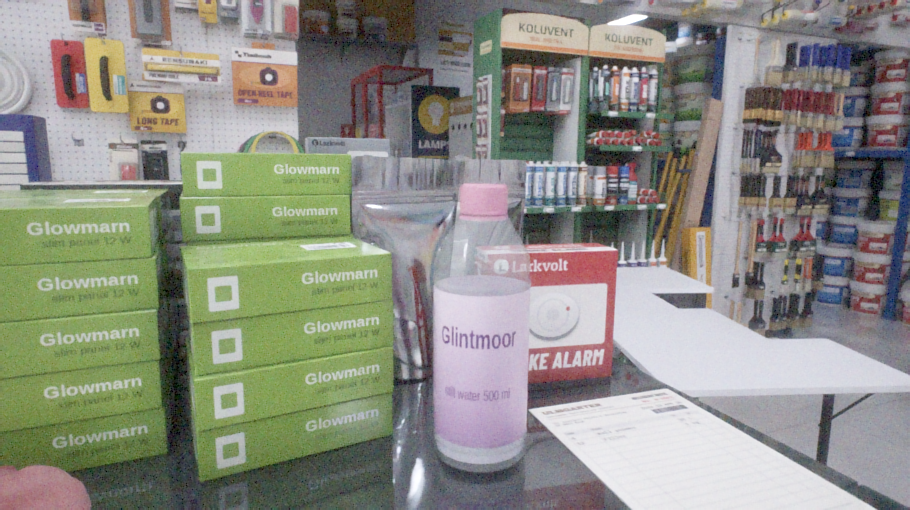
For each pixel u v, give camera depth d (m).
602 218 3.522
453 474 0.417
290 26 2.347
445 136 3.966
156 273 0.403
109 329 0.393
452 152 3.849
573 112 3.099
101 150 2.206
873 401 3.007
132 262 0.395
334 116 6.739
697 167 3.453
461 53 7.255
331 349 0.420
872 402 2.994
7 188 0.778
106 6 2.144
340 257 0.412
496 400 0.390
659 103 3.193
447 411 0.400
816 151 3.716
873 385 1.260
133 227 0.392
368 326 0.431
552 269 0.528
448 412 0.400
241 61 2.273
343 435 0.433
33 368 0.378
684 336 1.589
